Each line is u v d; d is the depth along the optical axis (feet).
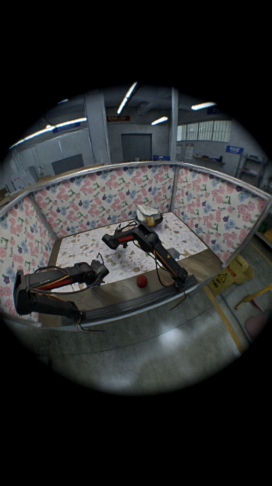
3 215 1.261
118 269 2.431
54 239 3.248
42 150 7.028
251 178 5.869
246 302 3.197
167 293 1.887
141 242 1.503
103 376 1.988
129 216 3.796
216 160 8.095
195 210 2.913
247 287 3.672
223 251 2.246
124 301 1.814
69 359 2.274
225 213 1.965
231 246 1.989
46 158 7.756
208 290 4.020
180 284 1.667
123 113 9.988
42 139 8.701
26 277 0.713
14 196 3.693
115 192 3.053
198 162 11.001
